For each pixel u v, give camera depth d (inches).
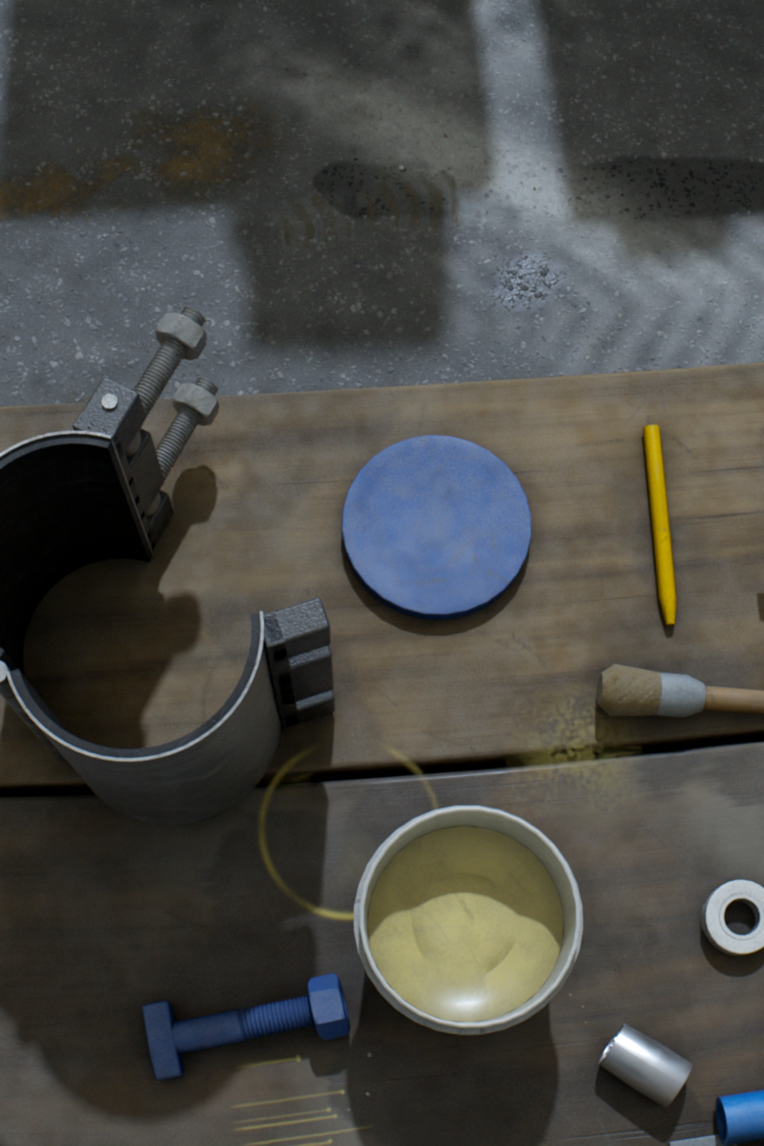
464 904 31.77
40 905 33.11
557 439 40.40
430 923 31.47
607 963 33.33
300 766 35.39
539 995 29.72
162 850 34.06
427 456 39.41
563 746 36.07
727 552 38.98
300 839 34.45
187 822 34.24
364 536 38.14
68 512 34.57
